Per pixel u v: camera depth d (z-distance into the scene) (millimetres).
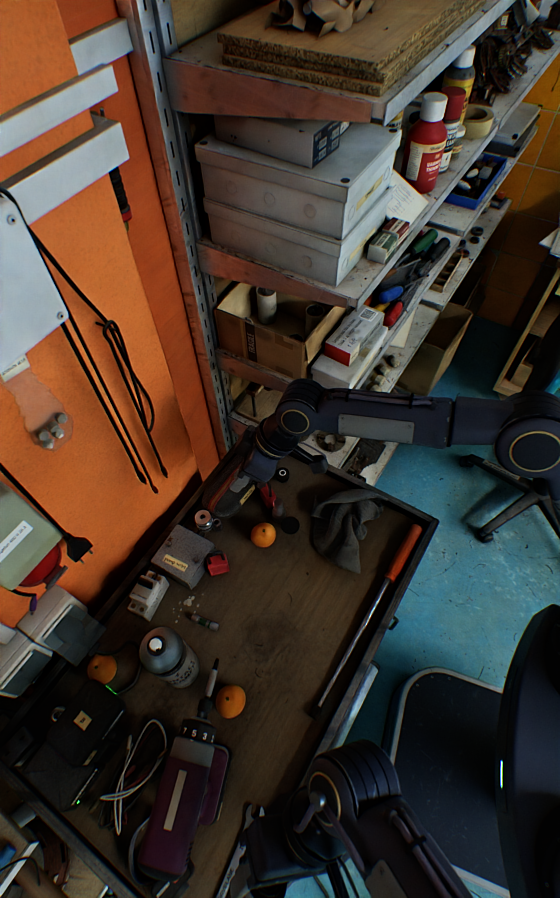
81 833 740
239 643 882
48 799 714
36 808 743
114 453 791
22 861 697
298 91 665
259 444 768
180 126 835
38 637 757
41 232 509
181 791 592
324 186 764
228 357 1254
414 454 2199
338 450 1415
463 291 2329
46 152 476
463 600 1827
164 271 1032
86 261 574
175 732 807
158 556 932
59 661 861
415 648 1741
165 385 830
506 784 741
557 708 773
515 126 1720
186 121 841
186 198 926
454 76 1063
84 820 747
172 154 847
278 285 960
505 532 1970
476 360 2500
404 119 1266
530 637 852
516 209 2178
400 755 1356
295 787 758
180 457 992
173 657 706
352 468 1858
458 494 2076
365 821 419
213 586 943
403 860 392
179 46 781
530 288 2401
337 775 442
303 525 1006
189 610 919
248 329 1142
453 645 1740
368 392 671
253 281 992
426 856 395
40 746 800
